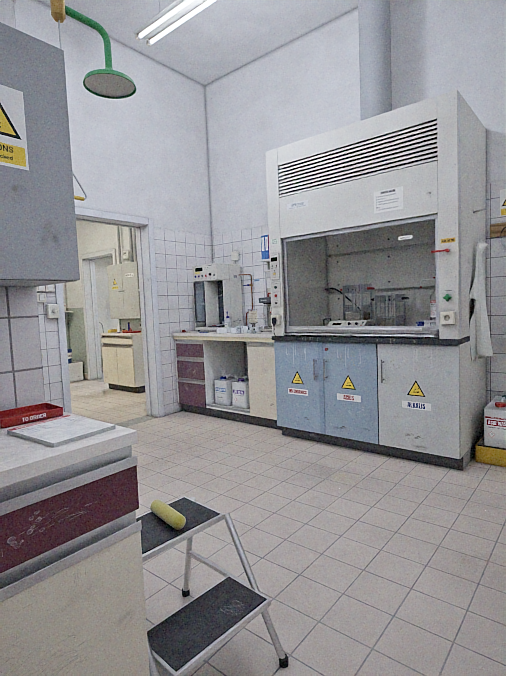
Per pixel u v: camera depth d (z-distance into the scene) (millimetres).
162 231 4607
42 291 3605
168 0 3634
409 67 3581
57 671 837
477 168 3061
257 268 4779
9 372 1175
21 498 776
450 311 2742
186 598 1719
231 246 4997
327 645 1455
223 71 4767
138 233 4537
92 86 2092
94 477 887
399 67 3632
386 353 3060
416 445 2977
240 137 4788
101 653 910
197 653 1173
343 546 2039
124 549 951
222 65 4648
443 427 2851
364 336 3235
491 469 2871
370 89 3370
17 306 1187
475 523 2197
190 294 4934
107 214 4078
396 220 2960
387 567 1865
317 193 3291
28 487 804
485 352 2971
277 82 4418
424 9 3470
